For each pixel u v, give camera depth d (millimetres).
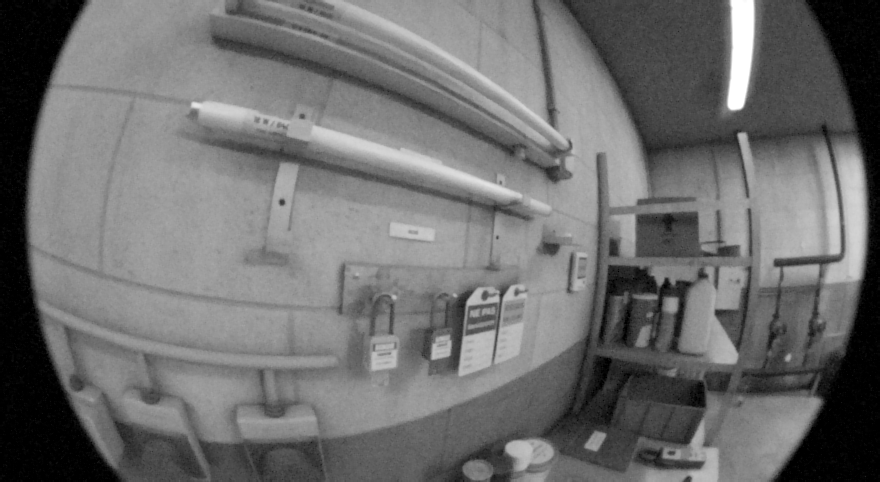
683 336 544
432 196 362
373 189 305
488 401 426
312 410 211
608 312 793
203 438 120
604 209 824
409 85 307
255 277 211
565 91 721
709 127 1535
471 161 415
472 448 396
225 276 189
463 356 349
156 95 125
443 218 373
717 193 1703
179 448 76
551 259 576
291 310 233
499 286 436
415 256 340
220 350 172
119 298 94
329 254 267
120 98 87
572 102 750
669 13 723
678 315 717
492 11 500
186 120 157
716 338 548
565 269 628
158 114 131
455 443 367
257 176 217
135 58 89
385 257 312
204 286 172
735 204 432
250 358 180
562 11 908
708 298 499
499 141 458
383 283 299
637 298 719
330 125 270
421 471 312
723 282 1422
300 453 165
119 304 92
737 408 744
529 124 404
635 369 862
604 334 784
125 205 110
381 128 314
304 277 246
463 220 398
